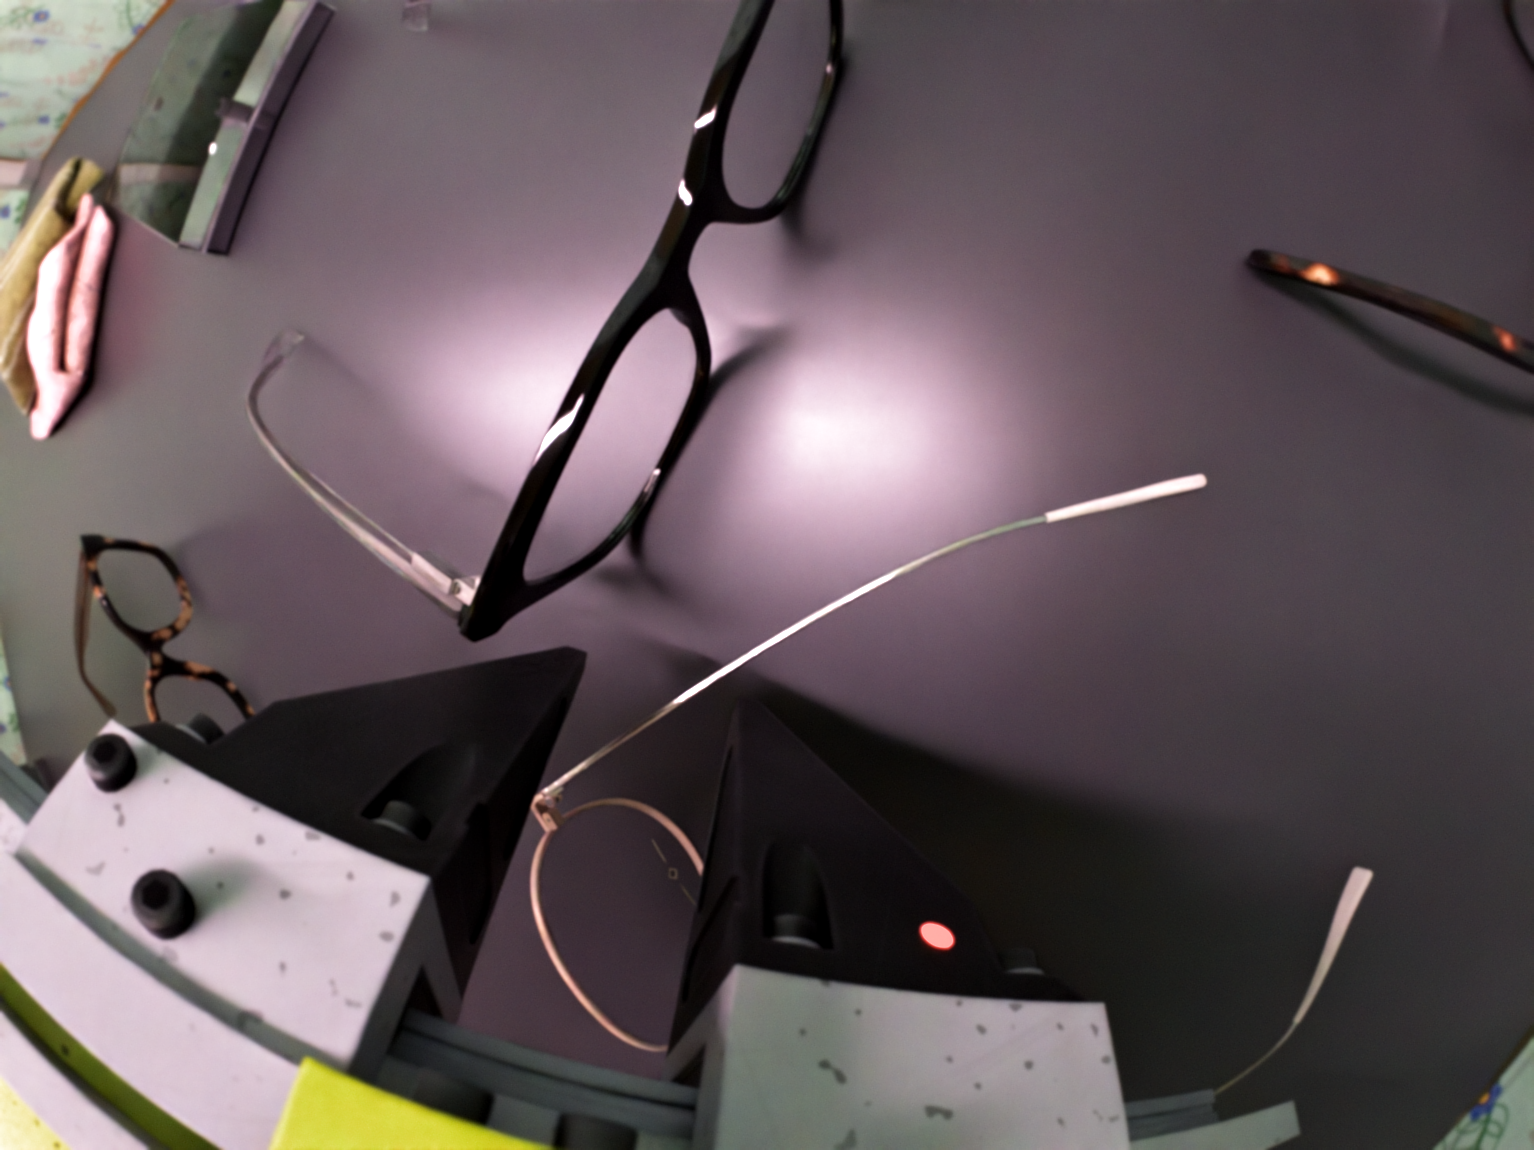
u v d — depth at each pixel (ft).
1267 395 0.305
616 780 0.479
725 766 0.353
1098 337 0.333
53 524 0.926
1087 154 0.314
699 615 0.436
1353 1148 0.307
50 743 1.251
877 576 0.396
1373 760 0.305
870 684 0.407
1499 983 0.247
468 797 0.212
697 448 0.419
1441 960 0.282
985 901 0.404
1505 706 0.258
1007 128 0.326
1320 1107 0.325
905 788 0.410
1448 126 0.204
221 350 0.583
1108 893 0.376
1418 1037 0.287
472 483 0.481
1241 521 0.322
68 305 0.661
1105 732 0.365
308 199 0.509
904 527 0.386
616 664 0.463
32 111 0.765
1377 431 0.282
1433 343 0.255
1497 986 0.248
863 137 0.354
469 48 0.428
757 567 0.419
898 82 0.340
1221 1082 0.360
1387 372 0.272
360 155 0.480
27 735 1.484
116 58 2.191
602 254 0.419
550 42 0.405
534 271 0.437
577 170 0.415
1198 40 0.271
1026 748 0.382
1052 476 0.355
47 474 0.923
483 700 0.281
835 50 0.331
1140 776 0.361
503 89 0.424
